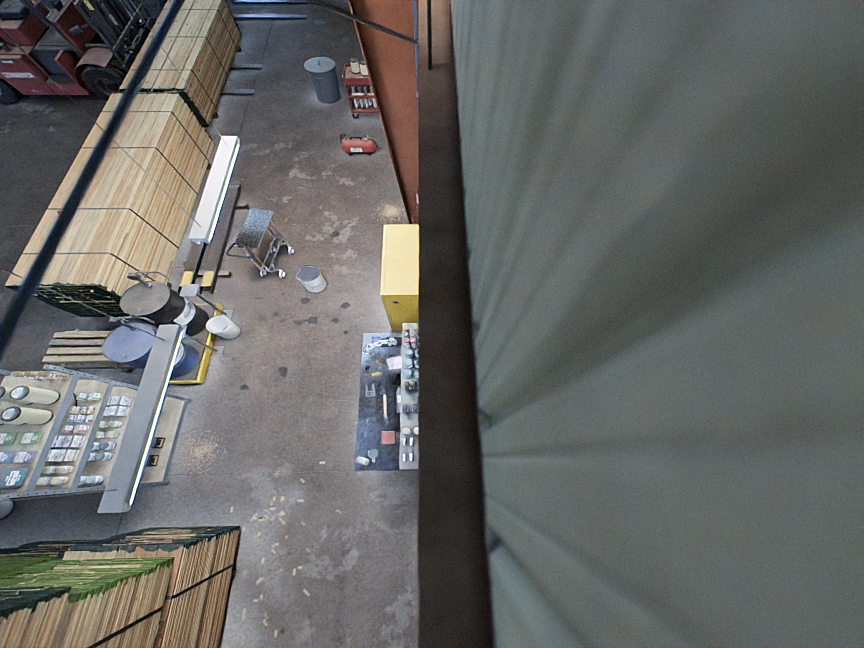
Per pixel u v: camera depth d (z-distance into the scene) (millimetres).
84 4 6101
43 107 7582
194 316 5097
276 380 5194
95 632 2487
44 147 7091
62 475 3419
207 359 5250
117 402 3967
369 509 4519
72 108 7581
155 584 3018
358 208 6554
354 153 7140
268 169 6927
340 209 6538
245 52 8490
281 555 4301
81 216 4968
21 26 6633
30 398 3111
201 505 4511
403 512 4510
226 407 5023
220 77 7701
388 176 6894
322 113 7625
